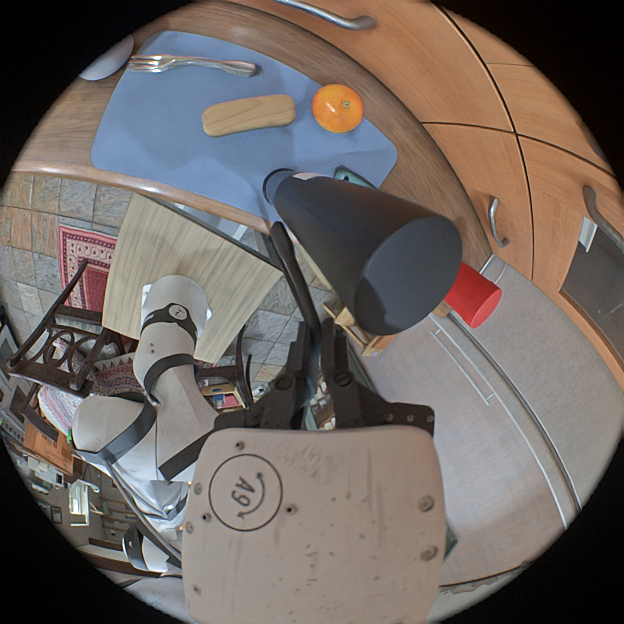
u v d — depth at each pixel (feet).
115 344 2.428
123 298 1.215
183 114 0.421
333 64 0.424
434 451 0.180
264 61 0.363
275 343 5.866
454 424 3.131
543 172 0.315
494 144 0.429
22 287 1.612
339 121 0.514
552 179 0.296
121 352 2.675
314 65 0.419
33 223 1.254
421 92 0.433
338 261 0.220
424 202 1.001
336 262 0.225
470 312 1.059
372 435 0.213
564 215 0.359
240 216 0.788
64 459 3.318
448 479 2.753
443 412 3.406
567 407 0.714
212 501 0.165
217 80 0.371
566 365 0.830
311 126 0.606
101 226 2.319
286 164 0.692
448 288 0.248
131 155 0.432
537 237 0.678
